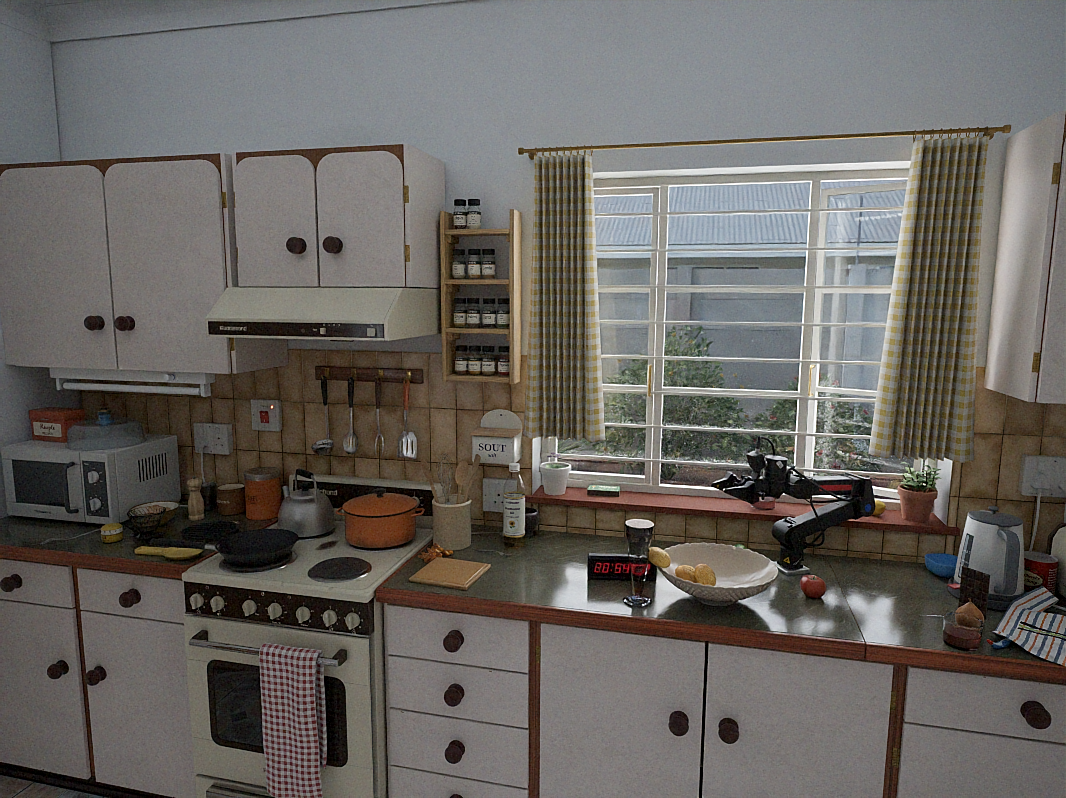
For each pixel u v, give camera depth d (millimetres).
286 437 2660
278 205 2186
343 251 2154
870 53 2028
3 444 2558
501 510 2452
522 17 2250
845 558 2206
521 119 2294
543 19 2235
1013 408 2056
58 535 2381
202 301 2298
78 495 2453
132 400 2808
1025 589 1919
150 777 2301
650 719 1853
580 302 2238
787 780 1786
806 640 1697
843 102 2062
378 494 2328
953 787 1689
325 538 2376
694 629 1760
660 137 2198
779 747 1779
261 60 2486
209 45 2526
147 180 2287
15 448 2494
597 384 2282
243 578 2028
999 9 1938
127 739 2303
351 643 1960
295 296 2134
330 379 2566
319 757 1972
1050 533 1974
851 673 1711
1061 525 1955
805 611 1833
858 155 2071
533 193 2317
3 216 2445
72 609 2291
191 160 2238
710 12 2115
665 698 1835
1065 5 1901
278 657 1942
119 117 2656
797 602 1887
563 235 2199
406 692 2022
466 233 2279
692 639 1805
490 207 2358
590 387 2268
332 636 1972
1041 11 1916
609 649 1854
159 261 2317
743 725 1794
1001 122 1973
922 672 1670
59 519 2489
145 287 2344
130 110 2640
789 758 1777
